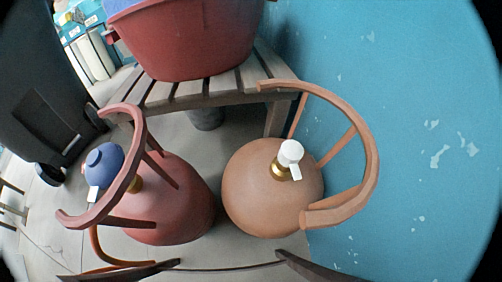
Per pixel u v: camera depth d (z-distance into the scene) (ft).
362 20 0.449
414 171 0.341
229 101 1.140
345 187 0.829
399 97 0.394
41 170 1.070
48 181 1.180
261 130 2.447
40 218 0.997
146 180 0.770
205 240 1.442
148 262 0.624
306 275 0.560
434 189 0.234
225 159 2.119
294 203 0.723
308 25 0.929
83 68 3.660
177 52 0.808
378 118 0.537
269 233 0.732
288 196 0.733
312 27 0.889
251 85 1.014
